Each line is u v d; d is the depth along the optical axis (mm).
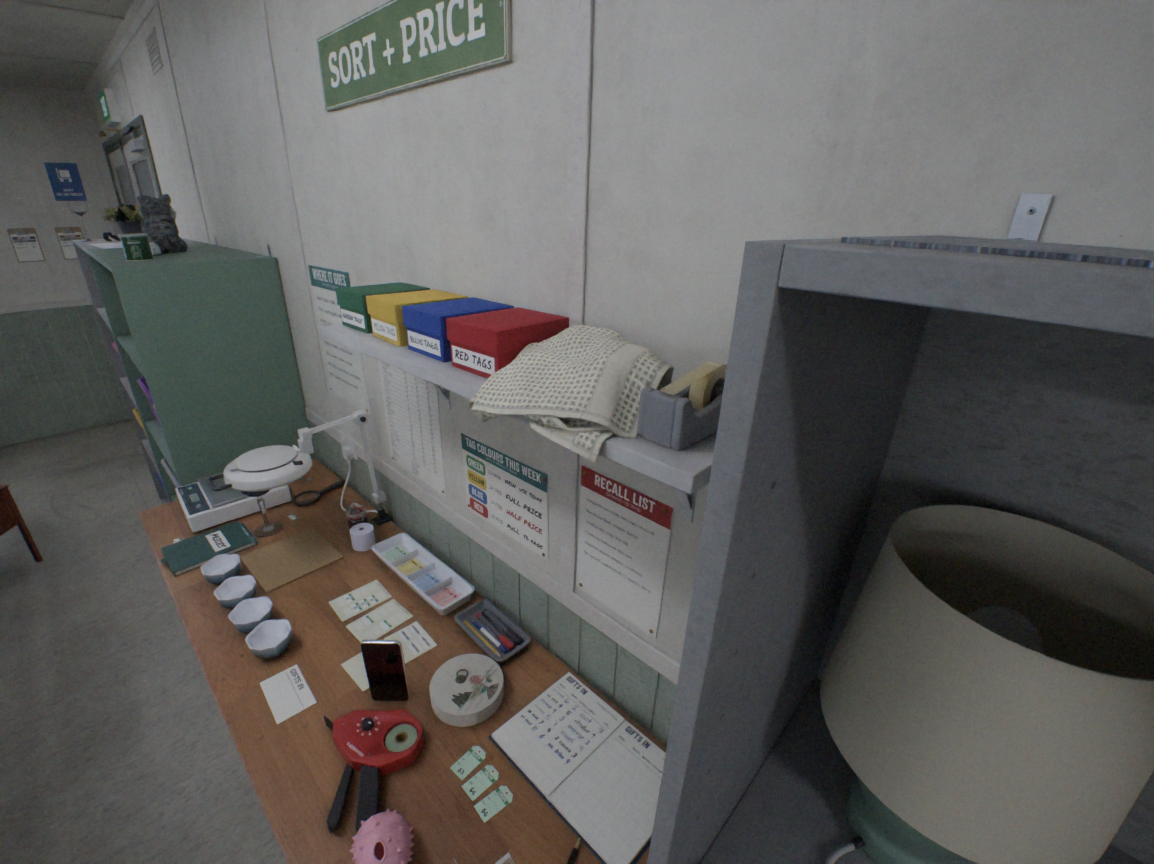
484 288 975
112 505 3225
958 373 482
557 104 735
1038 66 391
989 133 425
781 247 199
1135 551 424
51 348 3996
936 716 351
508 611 1265
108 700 1946
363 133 1125
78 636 2231
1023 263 151
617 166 695
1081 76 376
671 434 526
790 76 518
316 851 769
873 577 427
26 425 4016
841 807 530
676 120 618
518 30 745
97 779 1666
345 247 1343
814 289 195
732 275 625
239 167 1762
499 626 1198
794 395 261
